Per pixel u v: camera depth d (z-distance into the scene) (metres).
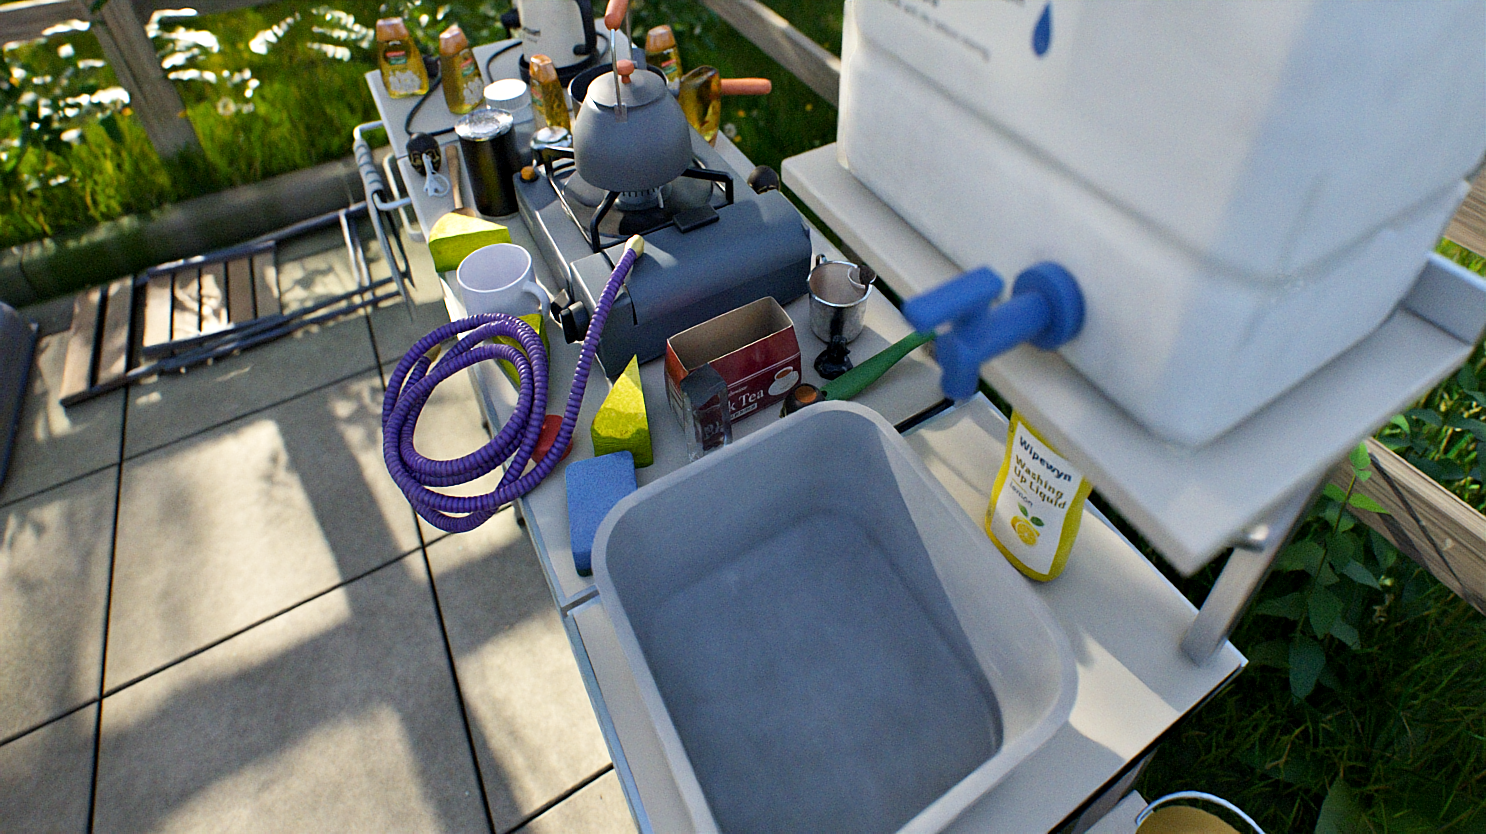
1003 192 0.409
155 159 2.643
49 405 1.968
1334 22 0.255
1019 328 0.377
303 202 2.520
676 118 0.915
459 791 1.322
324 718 1.411
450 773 1.343
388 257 1.387
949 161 0.441
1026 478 0.624
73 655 1.499
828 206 0.523
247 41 3.323
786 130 2.596
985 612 0.564
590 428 0.742
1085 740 0.576
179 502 1.752
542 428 0.769
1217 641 0.592
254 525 1.708
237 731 1.396
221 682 1.460
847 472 0.677
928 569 0.616
